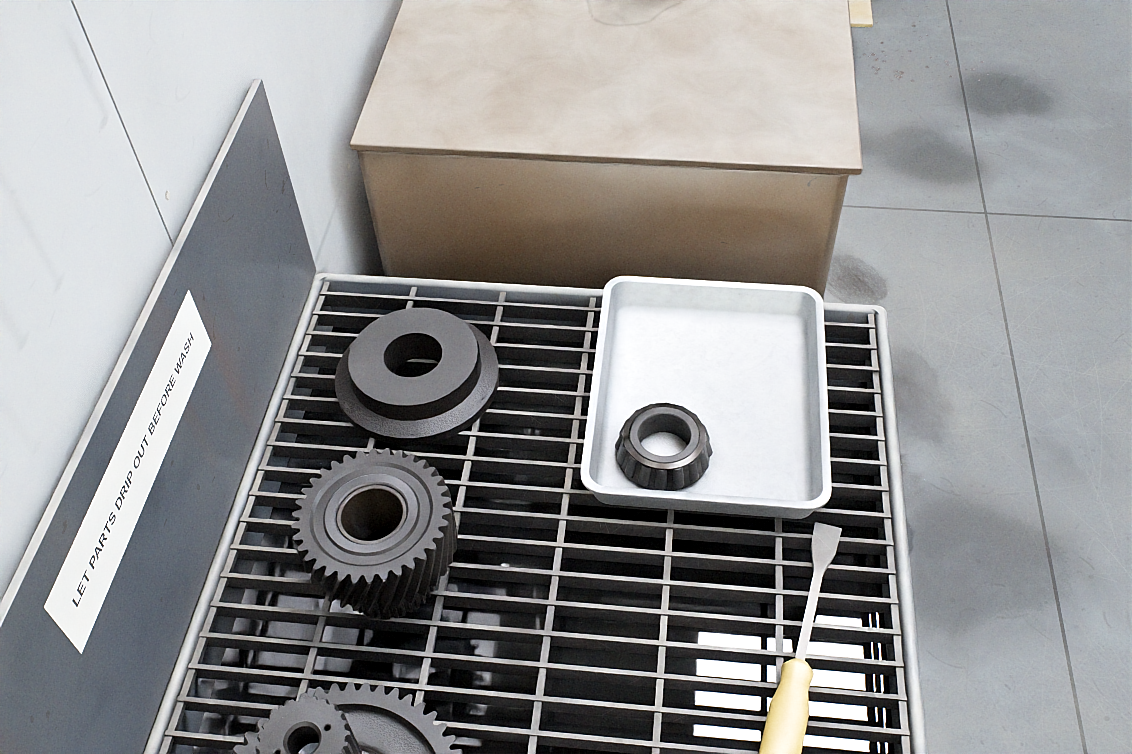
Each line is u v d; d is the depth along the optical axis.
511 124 1.324
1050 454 2.132
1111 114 2.782
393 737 0.836
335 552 0.925
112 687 0.866
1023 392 2.230
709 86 1.361
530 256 1.426
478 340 1.186
